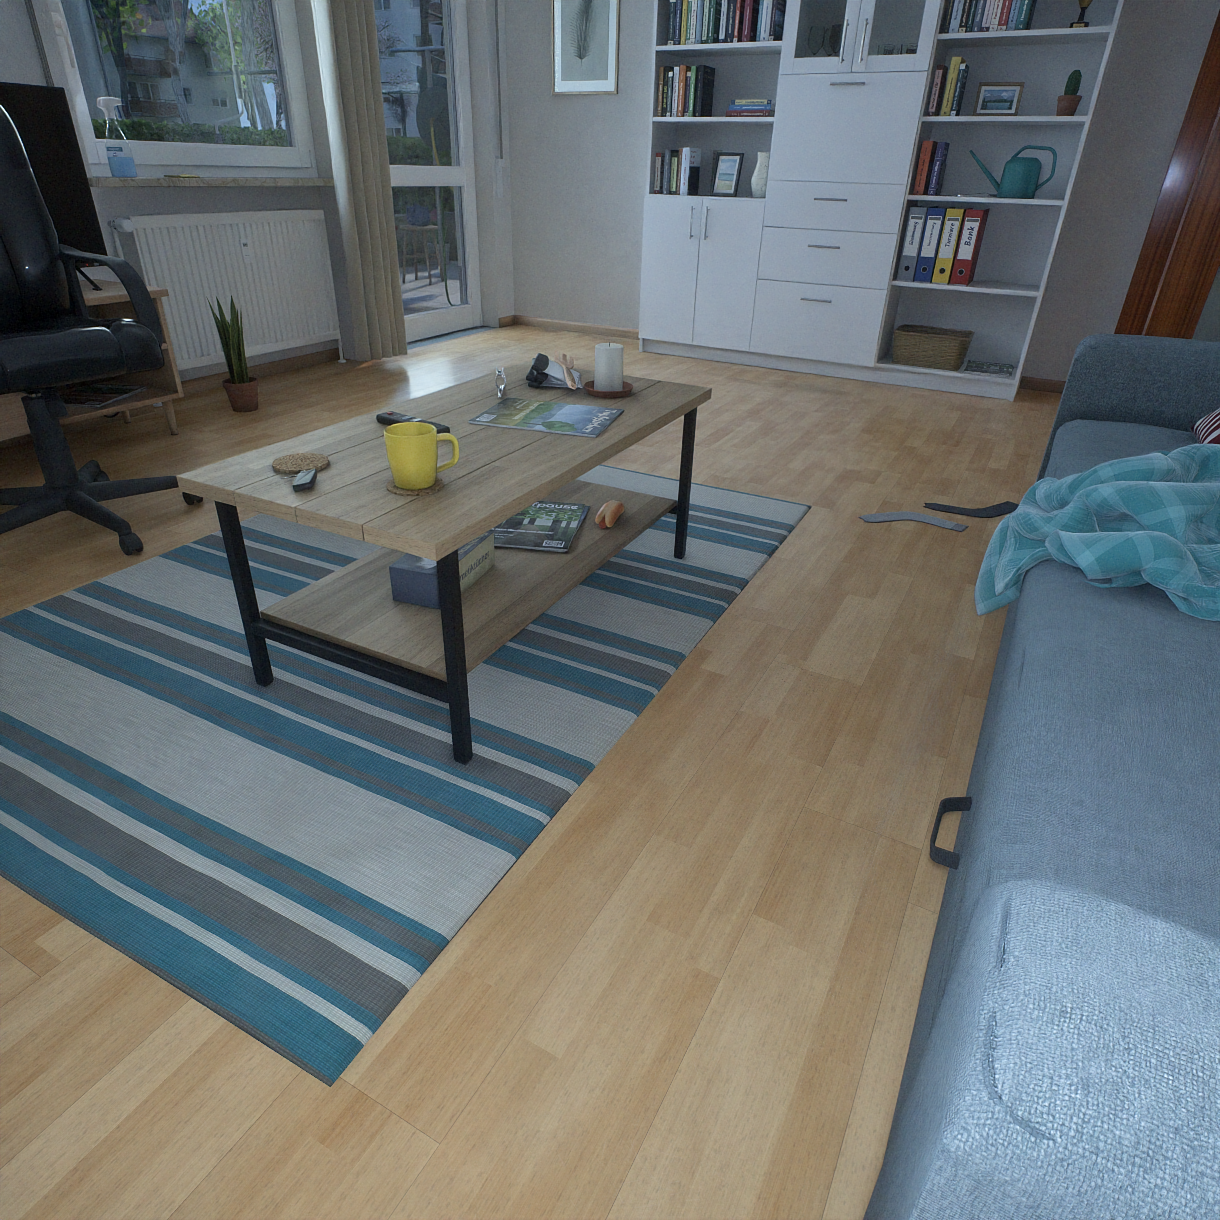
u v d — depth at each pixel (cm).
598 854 124.0
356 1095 91.2
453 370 409.7
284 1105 90.1
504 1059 95.3
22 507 212.8
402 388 374.7
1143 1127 32.5
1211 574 106.5
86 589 193.4
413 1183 83.5
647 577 206.4
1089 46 338.2
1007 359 401.0
